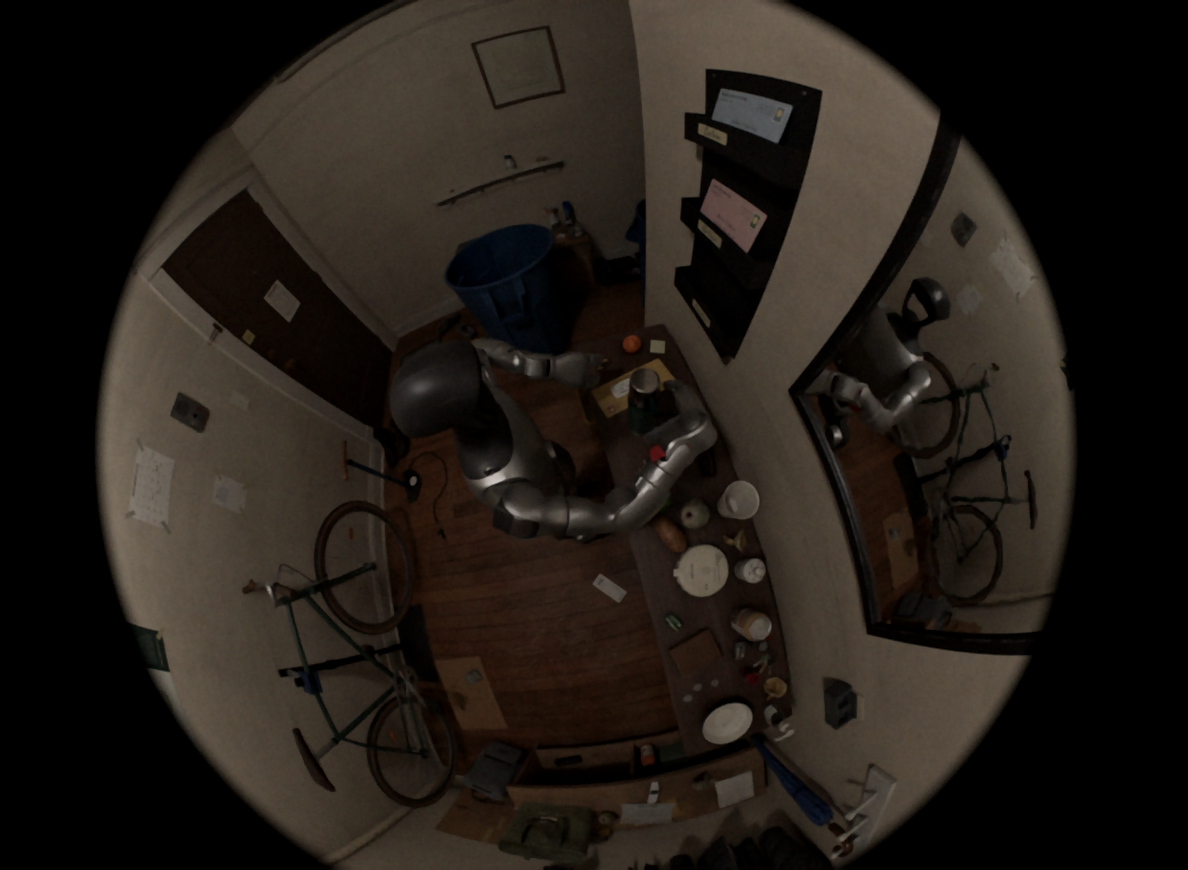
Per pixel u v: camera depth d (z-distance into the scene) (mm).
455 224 1572
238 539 595
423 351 301
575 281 2000
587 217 1802
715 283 569
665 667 564
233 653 330
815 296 304
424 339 2217
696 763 762
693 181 441
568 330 1838
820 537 432
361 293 1751
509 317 1307
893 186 90
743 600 592
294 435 1078
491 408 416
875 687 218
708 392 835
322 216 1008
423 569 1522
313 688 500
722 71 146
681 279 645
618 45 502
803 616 500
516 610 1384
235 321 629
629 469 751
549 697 1188
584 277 1981
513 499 419
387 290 1847
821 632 422
